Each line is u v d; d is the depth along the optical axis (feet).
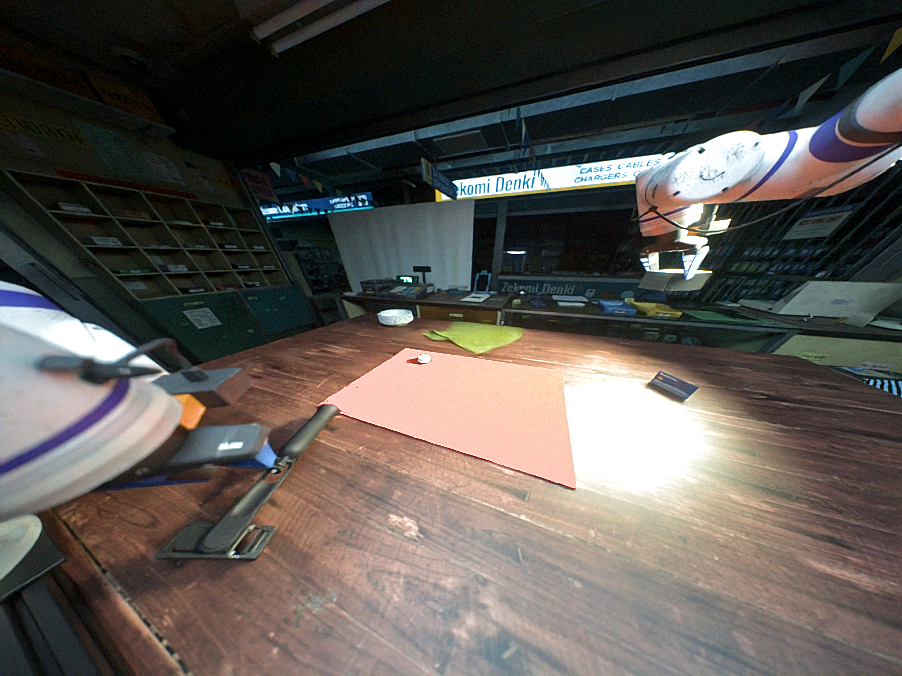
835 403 1.584
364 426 1.380
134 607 0.665
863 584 0.707
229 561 0.765
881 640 0.604
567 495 0.975
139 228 4.860
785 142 0.928
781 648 0.592
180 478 0.662
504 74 3.103
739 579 0.719
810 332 2.509
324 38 3.093
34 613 0.605
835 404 1.573
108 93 3.853
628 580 0.717
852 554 0.778
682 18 2.384
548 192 8.905
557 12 2.348
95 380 0.341
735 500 0.953
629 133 6.339
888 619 0.638
